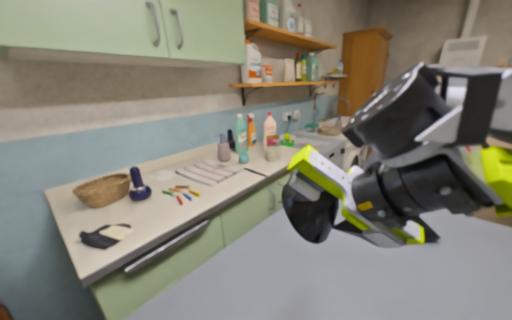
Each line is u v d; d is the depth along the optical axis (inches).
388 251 24.90
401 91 5.39
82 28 24.79
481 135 5.00
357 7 119.38
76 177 36.77
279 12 63.61
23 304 34.68
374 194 7.67
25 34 21.60
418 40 125.11
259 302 19.56
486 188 5.64
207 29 37.19
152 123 44.91
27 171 32.06
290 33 61.09
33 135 31.81
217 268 23.36
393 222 7.39
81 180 37.05
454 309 18.41
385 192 7.51
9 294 33.17
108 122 38.81
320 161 8.81
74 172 36.43
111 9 26.49
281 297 19.95
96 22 25.64
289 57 78.42
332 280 21.49
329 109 117.08
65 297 38.98
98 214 30.86
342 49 113.80
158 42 30.49
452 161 5.82
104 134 38.69
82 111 35.65
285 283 21.34
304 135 81.95
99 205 32.02
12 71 29.08
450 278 21.27
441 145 5.50
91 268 21.53
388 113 5.56
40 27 22.28
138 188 32.91
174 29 32.86
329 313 18.42
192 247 32.53
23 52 23.98
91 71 35.54
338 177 8.91
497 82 4.59
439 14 116.39
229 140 58.96
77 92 34.69
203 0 35.58
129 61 34.75
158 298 20.25
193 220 29.91
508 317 17.66
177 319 18.36
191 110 51.44
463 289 20.12
